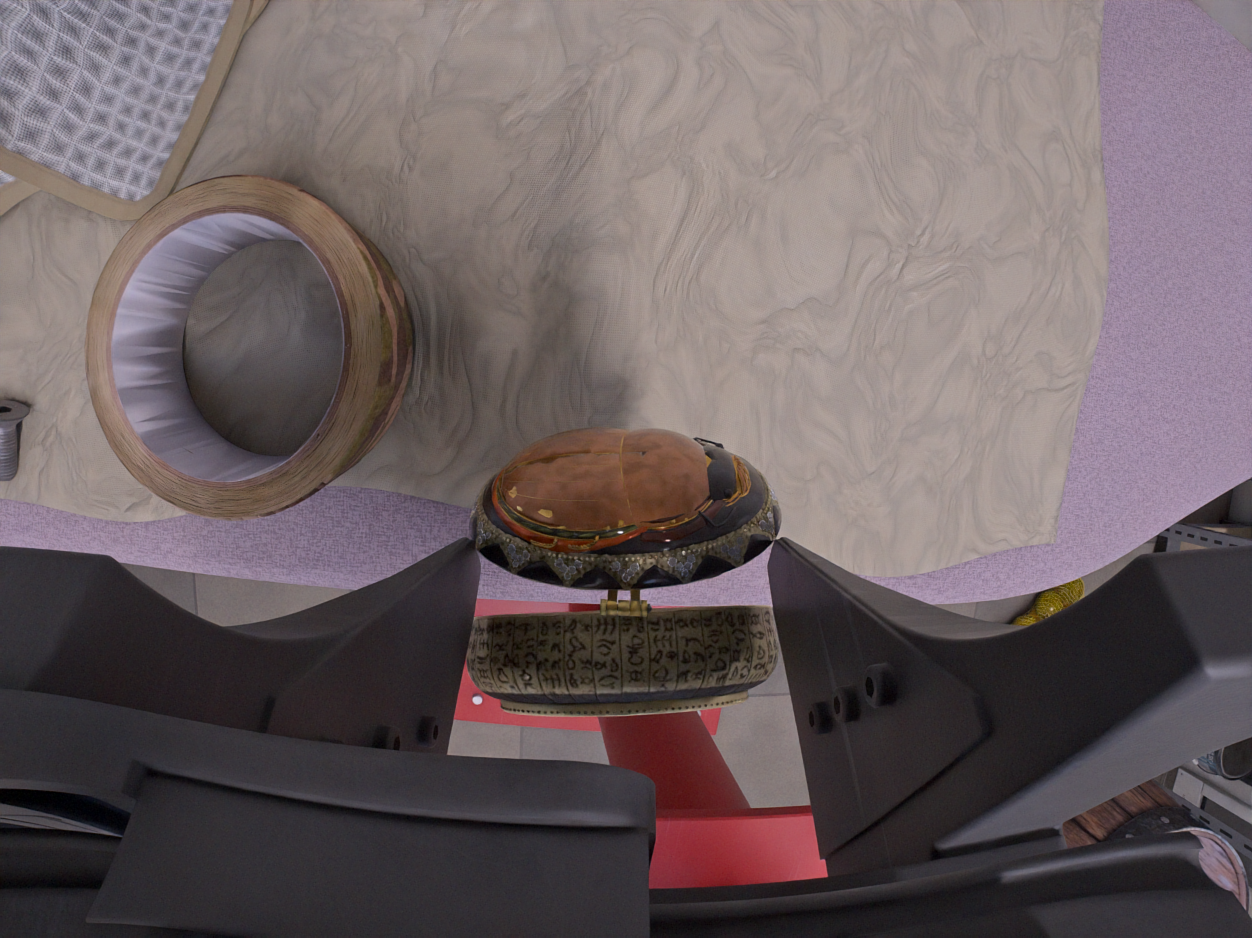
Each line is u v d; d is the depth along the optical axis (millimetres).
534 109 228
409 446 235
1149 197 275
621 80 231
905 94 248
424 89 221
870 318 256
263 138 213
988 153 257
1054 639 51
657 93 234
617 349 242
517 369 238
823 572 118
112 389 167
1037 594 1316
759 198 244
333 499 234
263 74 210
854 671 99
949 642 71
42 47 174
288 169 216
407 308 223
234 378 223
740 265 245
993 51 252
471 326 234
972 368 266
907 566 270
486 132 227
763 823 376
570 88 228
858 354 257
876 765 89
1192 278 285
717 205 242
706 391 249
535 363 239
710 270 244
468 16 220
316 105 215
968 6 248
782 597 142
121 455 171
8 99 171
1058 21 255
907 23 245
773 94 240
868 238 252
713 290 245
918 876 68
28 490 211
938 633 78
